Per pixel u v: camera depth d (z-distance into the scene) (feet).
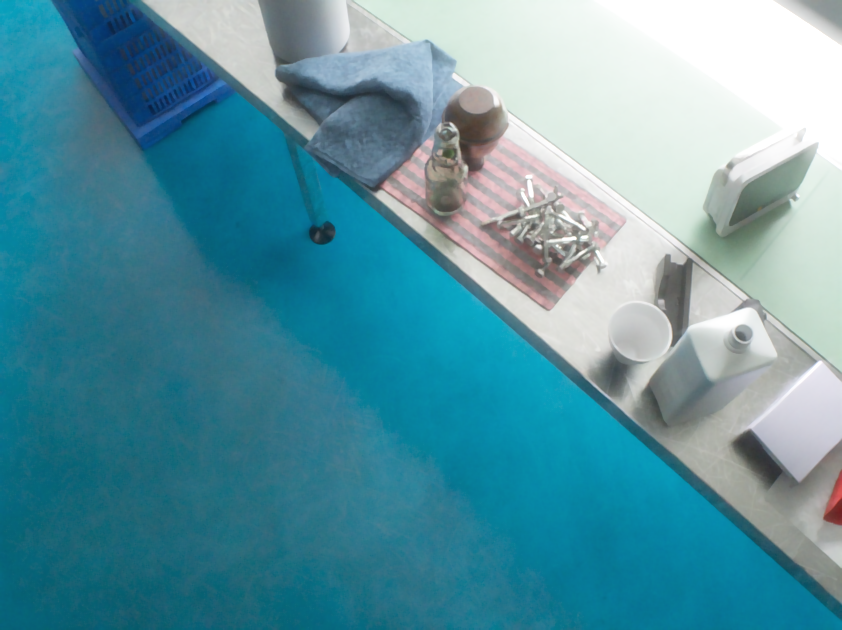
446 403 5.768
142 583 5.248
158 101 6.685
